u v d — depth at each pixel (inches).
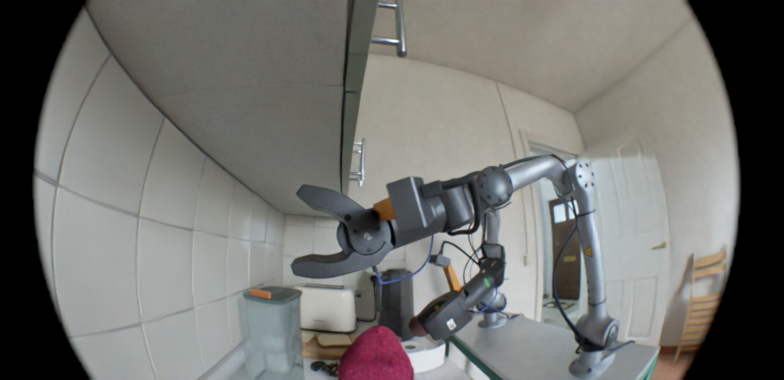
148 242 7.02
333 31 5.80
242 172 18.20
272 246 32.63
